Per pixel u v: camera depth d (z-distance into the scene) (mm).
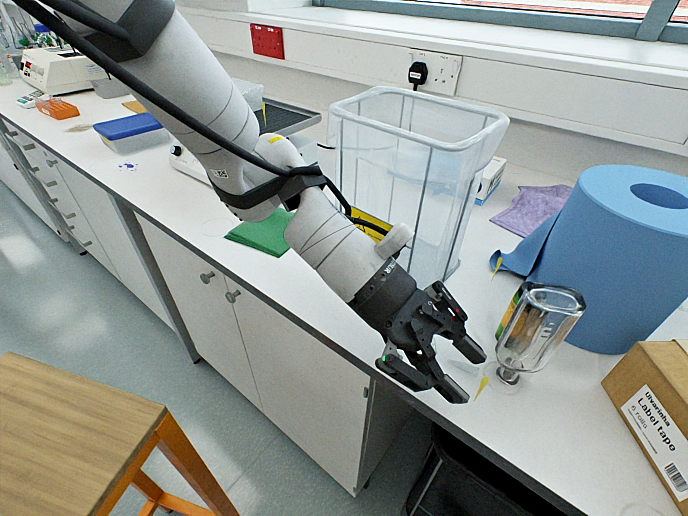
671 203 417
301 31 1059
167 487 1111
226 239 645
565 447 377
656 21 859
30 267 1880
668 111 647
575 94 720
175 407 1310
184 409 1305
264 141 370
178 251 870
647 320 420
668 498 342
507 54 758
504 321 460
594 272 412
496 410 407
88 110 1172
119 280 1819
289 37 1098
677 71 640
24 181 1702
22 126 1049
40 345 1505
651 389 362
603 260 399
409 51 877
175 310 1238
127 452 439
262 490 1110
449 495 842
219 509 739
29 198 1930
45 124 1066
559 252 452
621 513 332
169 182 805
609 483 351
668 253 357
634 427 383
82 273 1853
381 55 939
